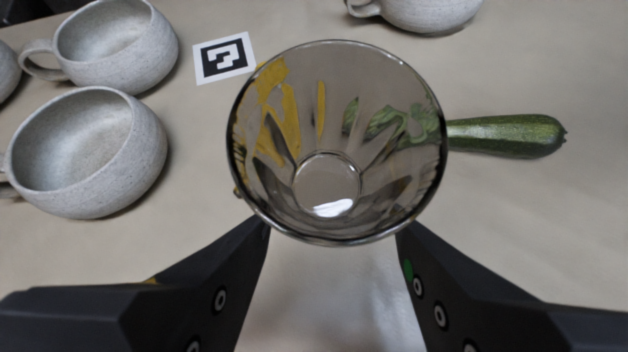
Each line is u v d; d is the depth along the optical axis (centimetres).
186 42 37.9
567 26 32.9
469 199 24.9
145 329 5.5
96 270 25.1
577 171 25.1
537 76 30.1
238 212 26.4
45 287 5.4
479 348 6.6
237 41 37.0
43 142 28.2
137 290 5.4
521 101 28.9
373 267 23.1
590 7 33.9
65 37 32.9
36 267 25.8
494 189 25.1
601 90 28.6
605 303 20.6
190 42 37.9
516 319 5.4
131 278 24.5
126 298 5.2
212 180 28.1
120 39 37.5
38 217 28.1
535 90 29.3
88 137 30.6
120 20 36.6
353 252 23.8
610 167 25.0
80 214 24.1
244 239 9.7
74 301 5.1
